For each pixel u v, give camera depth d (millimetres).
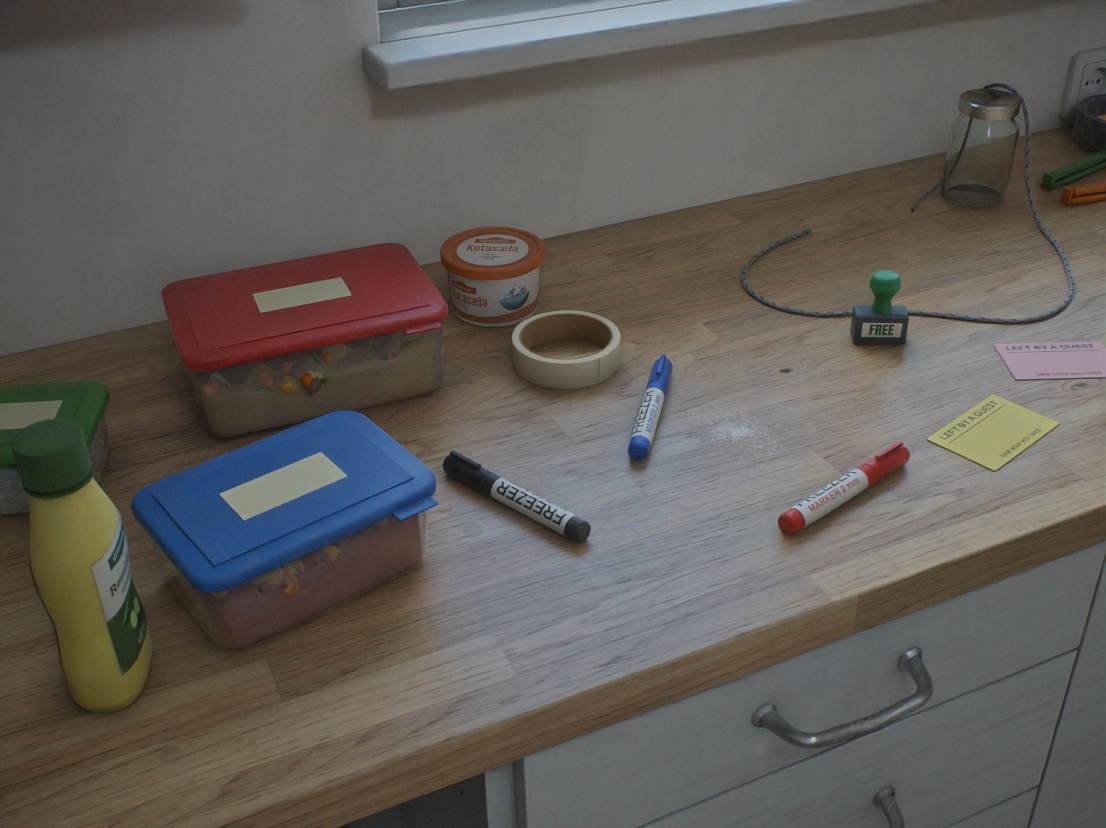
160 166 1095
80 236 1095
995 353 1083
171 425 1012
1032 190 1379
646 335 1122
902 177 1417
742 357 1086
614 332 1076
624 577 843
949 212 1334
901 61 1390
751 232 1301
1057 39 1474
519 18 1180
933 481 928
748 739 886
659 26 1165
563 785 822
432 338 1036
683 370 1069
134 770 710
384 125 1166
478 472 921
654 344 1108
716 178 1360
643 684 774
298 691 759
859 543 868
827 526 885
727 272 1224
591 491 925
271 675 771
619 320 1146
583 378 1044
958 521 887
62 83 1027
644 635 795
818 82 1356
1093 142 1459
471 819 884
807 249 1264
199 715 744
